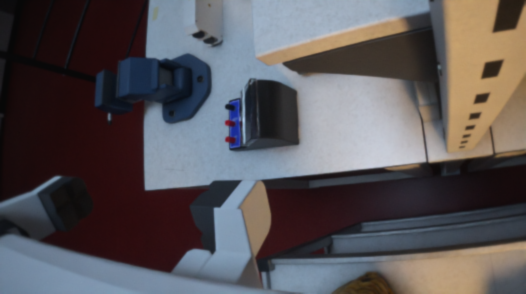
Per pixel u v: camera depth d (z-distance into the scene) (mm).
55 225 118
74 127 2653
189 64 690
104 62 2497
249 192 86
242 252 61
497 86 139
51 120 2935
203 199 87
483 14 76
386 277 508
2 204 106
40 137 3052
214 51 676
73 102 2711
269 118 497
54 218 116
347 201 1406
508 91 146
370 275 496
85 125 2551
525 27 80
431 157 447
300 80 567
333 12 174
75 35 1238
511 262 408
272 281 614
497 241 435
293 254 687
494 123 403
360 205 1375
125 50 2355
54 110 2919
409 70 227
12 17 3950
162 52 763
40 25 3487
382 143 486
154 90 619
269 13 196
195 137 679
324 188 1466
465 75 124
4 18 3839
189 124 691
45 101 3071
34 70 3373
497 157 520
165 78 641
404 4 154
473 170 1014
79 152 2566
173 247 1905
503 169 1088
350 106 517
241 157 615
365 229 1187
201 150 667
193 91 676
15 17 4050
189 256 63
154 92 619
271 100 502
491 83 134
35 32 3554
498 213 949
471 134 281
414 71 229
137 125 2176
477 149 414
